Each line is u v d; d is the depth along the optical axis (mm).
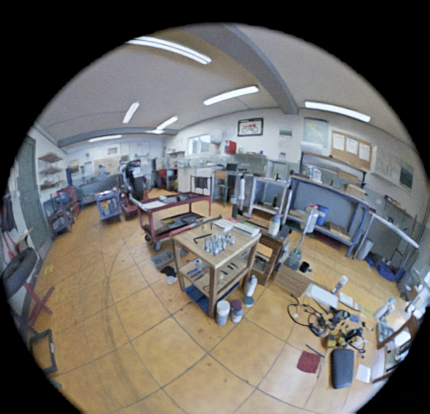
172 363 455
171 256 1238
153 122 2542
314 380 299
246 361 492
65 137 976
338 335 463
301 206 2214
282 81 688
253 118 1993
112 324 554
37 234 641
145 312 701
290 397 255
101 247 1244
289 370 405
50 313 325
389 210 853
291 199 2309
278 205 2429
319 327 599
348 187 1143
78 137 1338
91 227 1711
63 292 567
